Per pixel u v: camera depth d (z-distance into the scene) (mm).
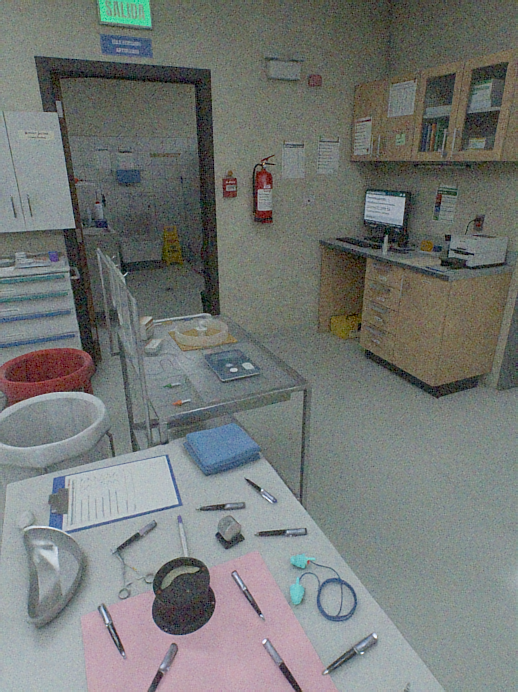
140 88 6525
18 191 2824
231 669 781
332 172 3915
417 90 3135
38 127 2753
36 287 2811
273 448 2644
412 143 3256
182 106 6842
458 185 3336
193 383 1593
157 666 786
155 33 3009
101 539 1054
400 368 3489
